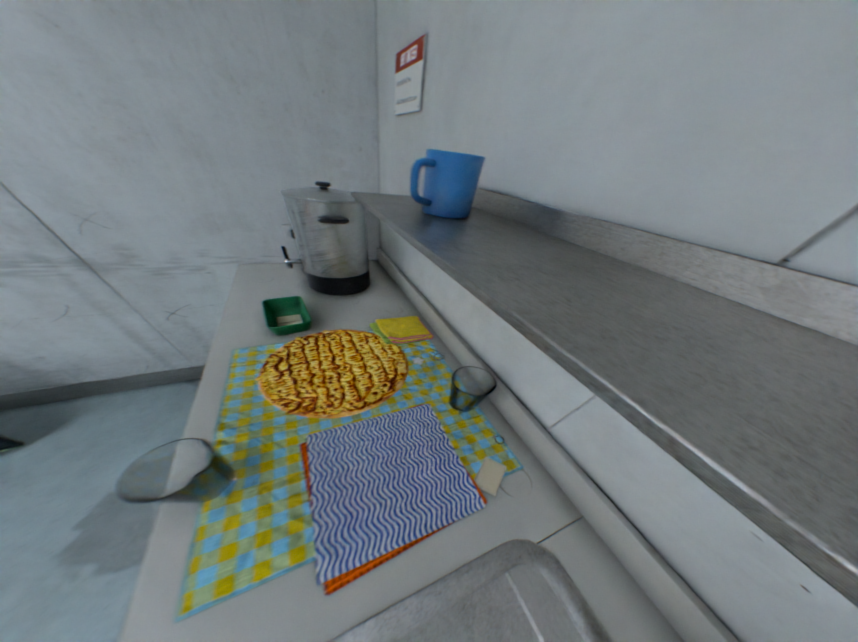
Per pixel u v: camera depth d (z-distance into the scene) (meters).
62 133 0.676
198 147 0.784
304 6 0.659
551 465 0.460
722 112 0.202
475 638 0.395
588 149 0.297
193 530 0.350
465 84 0.453
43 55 0.586
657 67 0.229
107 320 1.072
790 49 0.170
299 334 0.729
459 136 0.502
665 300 0.199
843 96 0.158
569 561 0.368
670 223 0.246
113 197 0.801
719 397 0.110
